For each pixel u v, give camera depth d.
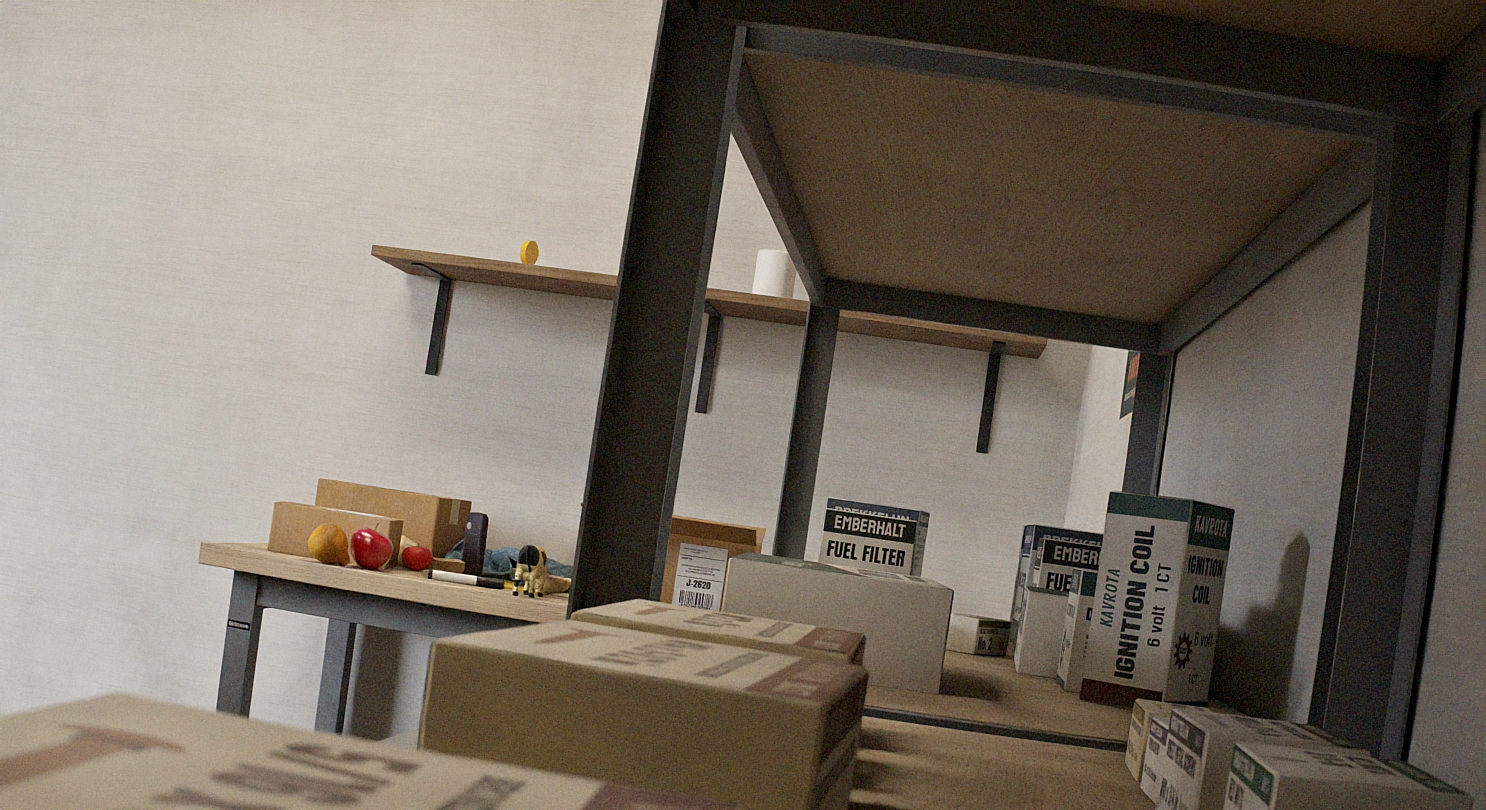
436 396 3.754
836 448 3.670
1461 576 0.867
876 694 1.104
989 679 1.368
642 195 0.990
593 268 3.744
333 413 3.772
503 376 3.744
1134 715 0.878
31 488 3.827
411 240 3.785
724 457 3.690
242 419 3.791
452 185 3.785
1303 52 0.962
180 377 3.811
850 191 1.647
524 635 0.423
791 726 0.367
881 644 1.169
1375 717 0.945
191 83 3.861
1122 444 2.693
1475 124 0.940
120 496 3.805
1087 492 3.186
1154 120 1.207
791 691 0.383
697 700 0.370
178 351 3.816
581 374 3.729
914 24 0.983
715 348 3.701
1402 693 0.919
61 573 3.806
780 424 3.684
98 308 3.842
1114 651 1.264
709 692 0.369
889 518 1.903
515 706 0.375
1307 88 0.961
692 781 0.368
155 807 0.160
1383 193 1.008
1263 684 1.343
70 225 3.864
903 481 3.653
